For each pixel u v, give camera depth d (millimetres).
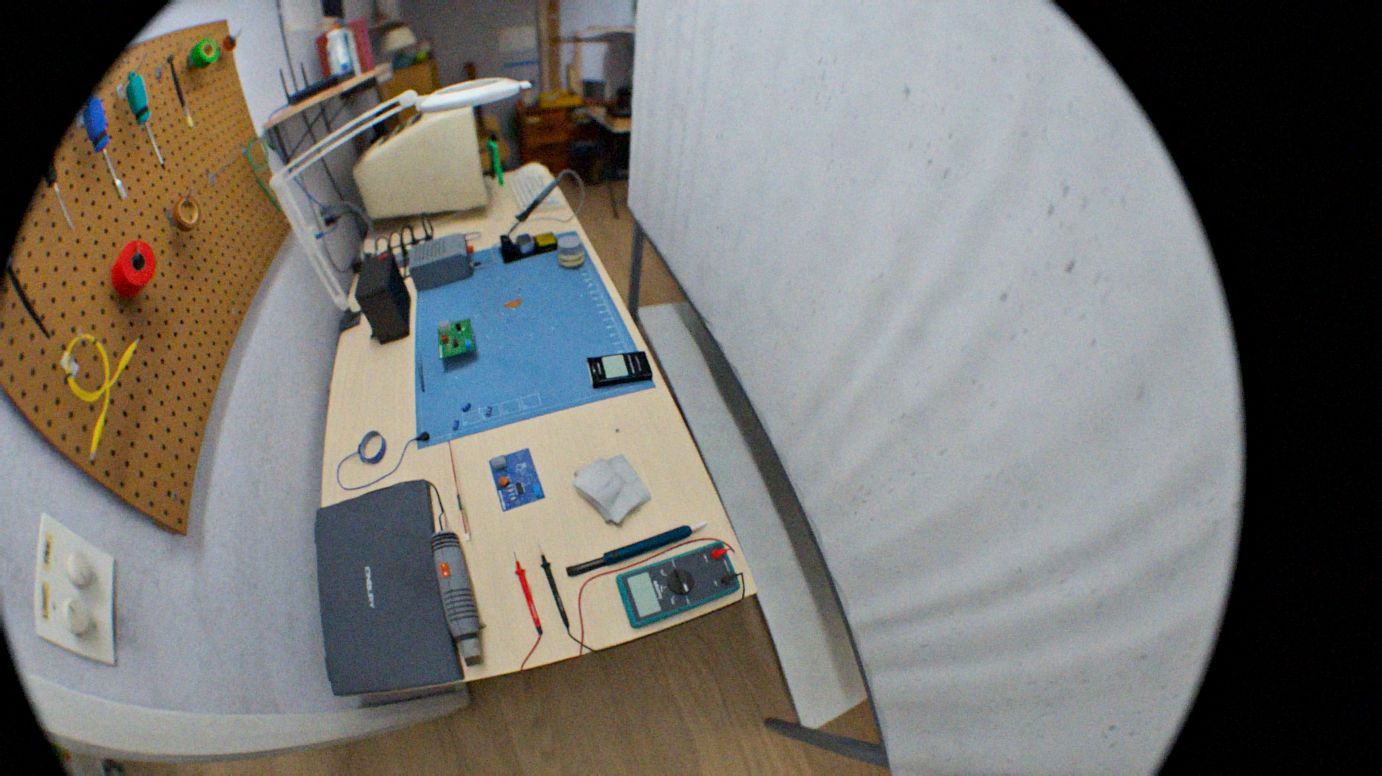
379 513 580
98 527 136
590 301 859
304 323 702
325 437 683
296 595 497
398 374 758
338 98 774
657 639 1194
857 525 526
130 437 196
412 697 753
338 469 646
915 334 348
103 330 140
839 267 438
